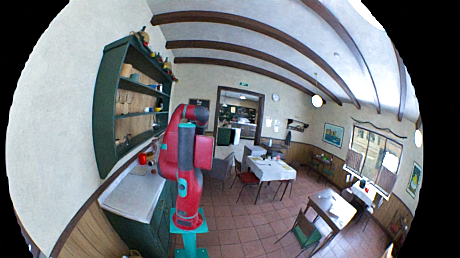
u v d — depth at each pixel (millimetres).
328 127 3166
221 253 1203
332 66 966
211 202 2278
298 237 928
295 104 3630
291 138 4023
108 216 629
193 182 663
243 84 3263
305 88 2883
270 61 1853
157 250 798
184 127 537
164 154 732
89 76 339
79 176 402
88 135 506
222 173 2500
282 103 3587
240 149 6051
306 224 788
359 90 859
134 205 727
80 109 365
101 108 515
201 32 1284
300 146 4183
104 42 286
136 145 991
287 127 3850
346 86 1138
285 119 3774
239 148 6208
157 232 819
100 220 539
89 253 227
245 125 8380
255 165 2281
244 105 10174
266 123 3753
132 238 728
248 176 2433
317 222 1474
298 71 1871
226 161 2423
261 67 2591
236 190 2741
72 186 314
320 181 3134
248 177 2393
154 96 1771
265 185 2996
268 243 1316
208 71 3083
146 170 1278
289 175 2057
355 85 858
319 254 774
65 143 268
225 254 1186
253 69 2641
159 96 1826
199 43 1579
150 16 572
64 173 253
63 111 207
